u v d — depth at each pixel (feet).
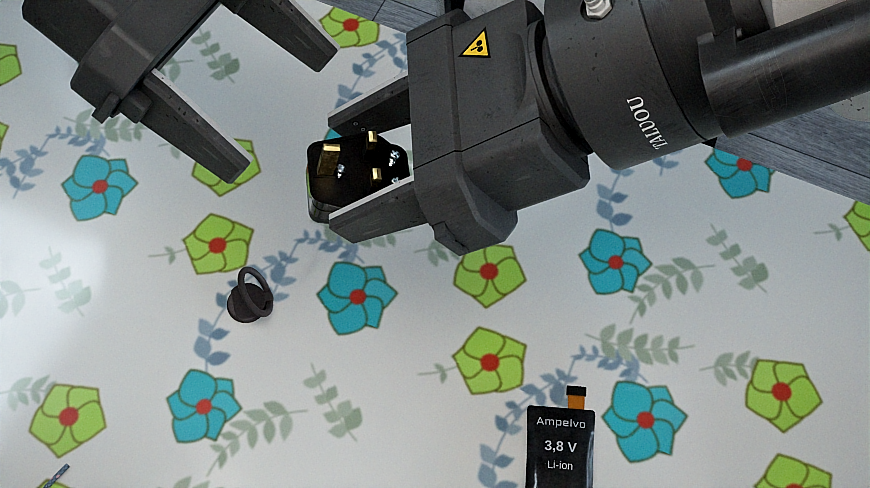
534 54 1.487
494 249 2.262
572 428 2.063
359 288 2.228
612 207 2.302
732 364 2.144
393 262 2.252
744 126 1.304
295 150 2.375
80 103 2.436
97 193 2.334
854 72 1.226
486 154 1.499
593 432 2.070
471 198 1.511
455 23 1.650
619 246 2.261
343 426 2.100
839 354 2.150
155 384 2.143
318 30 1.764
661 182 2.326
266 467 2.067
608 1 1.400
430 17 5.806
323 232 2.285
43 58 2.492
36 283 2.243
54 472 2.069
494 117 1.516
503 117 1.507
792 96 1.261
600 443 2.078
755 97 1.272
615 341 2.169
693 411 2.103
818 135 5.449
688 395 2.118
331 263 2.253
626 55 1.381
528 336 2.176
